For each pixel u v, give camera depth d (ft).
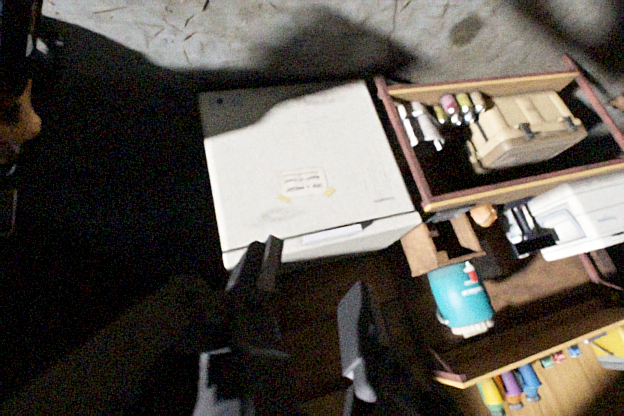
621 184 5.566
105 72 4.041
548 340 5.436
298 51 4.558
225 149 4.317
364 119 4.947
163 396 13.578
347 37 4.560
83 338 8.396
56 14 3.269
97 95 4.335
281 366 0.249
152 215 8.296
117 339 0.212
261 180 4.236
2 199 3.280
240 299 0.303
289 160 4.429
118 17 3.460
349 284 5.841
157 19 3.594
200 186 7.528
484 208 5.261
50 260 7.620
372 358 0.376
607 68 7.494
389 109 5.070
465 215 5.196
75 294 8.331
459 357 5.692
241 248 3.910
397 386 0.330
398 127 4.935
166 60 4.117
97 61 3.873
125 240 9.382
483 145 6.227
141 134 5.297
